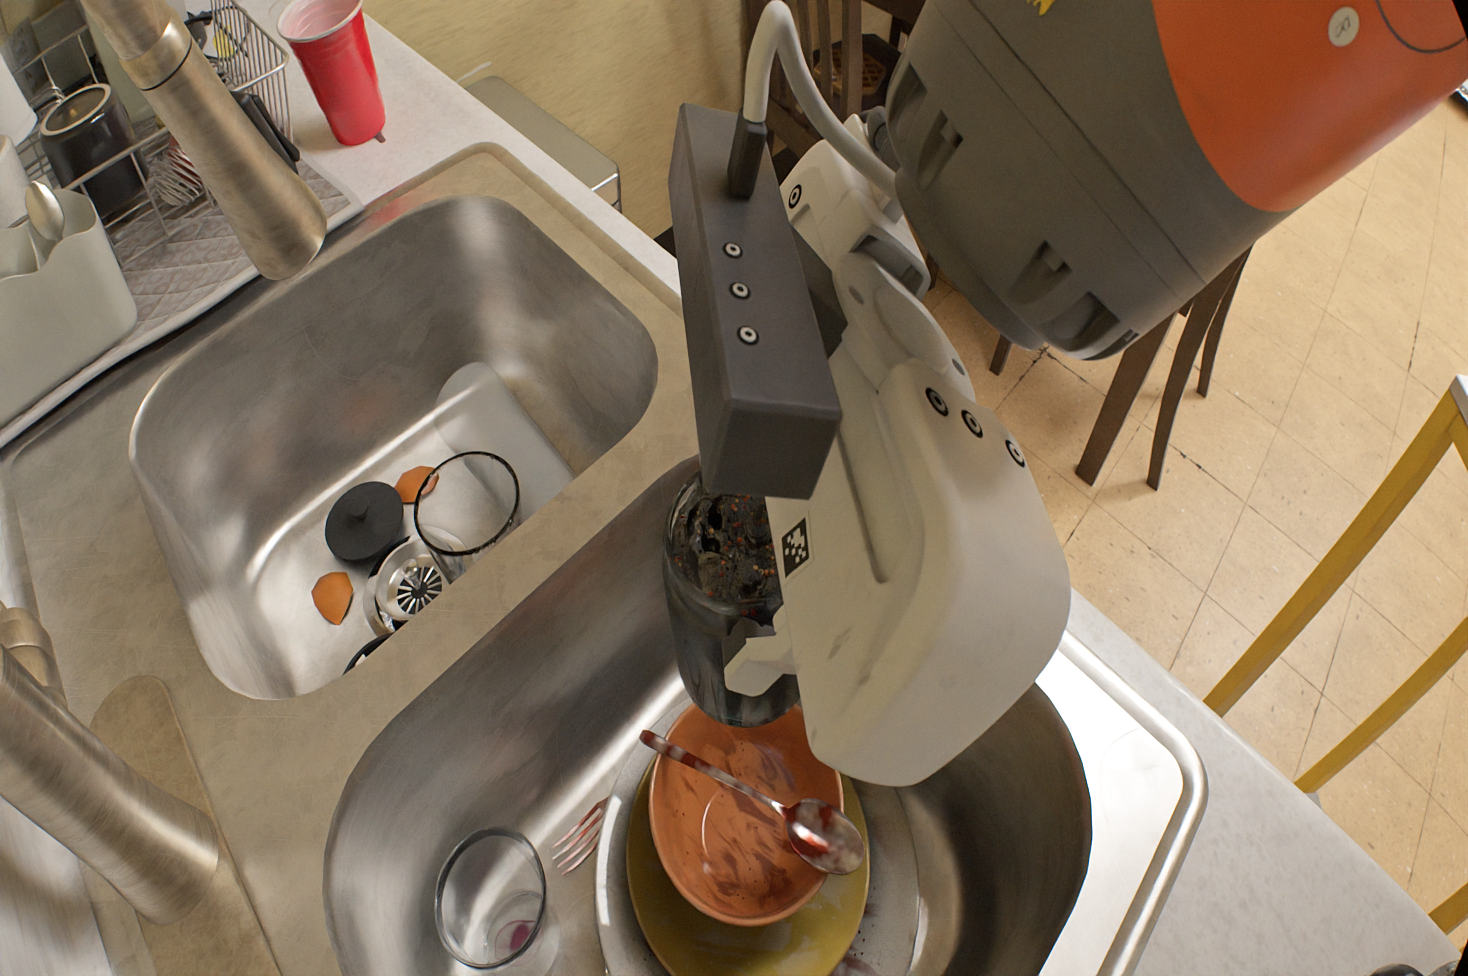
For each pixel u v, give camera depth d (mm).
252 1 1043
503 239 763
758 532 295
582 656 575
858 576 205
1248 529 1672
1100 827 411
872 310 228
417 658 467
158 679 449
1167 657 1495
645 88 1786
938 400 196
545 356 829
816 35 2174
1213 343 1815
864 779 203
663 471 550
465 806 546
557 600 516
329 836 407
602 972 553
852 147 241
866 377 224
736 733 608
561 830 608
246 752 430
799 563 229
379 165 776
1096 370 1951
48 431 570
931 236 199
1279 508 1707
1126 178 156
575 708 604
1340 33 125
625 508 532
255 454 713
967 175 174
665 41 1761
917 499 181
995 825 538
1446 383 1971
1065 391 1907
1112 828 411
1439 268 2299
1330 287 2190
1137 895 390
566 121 1659
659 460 556
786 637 238
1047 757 464
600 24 1601
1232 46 134
